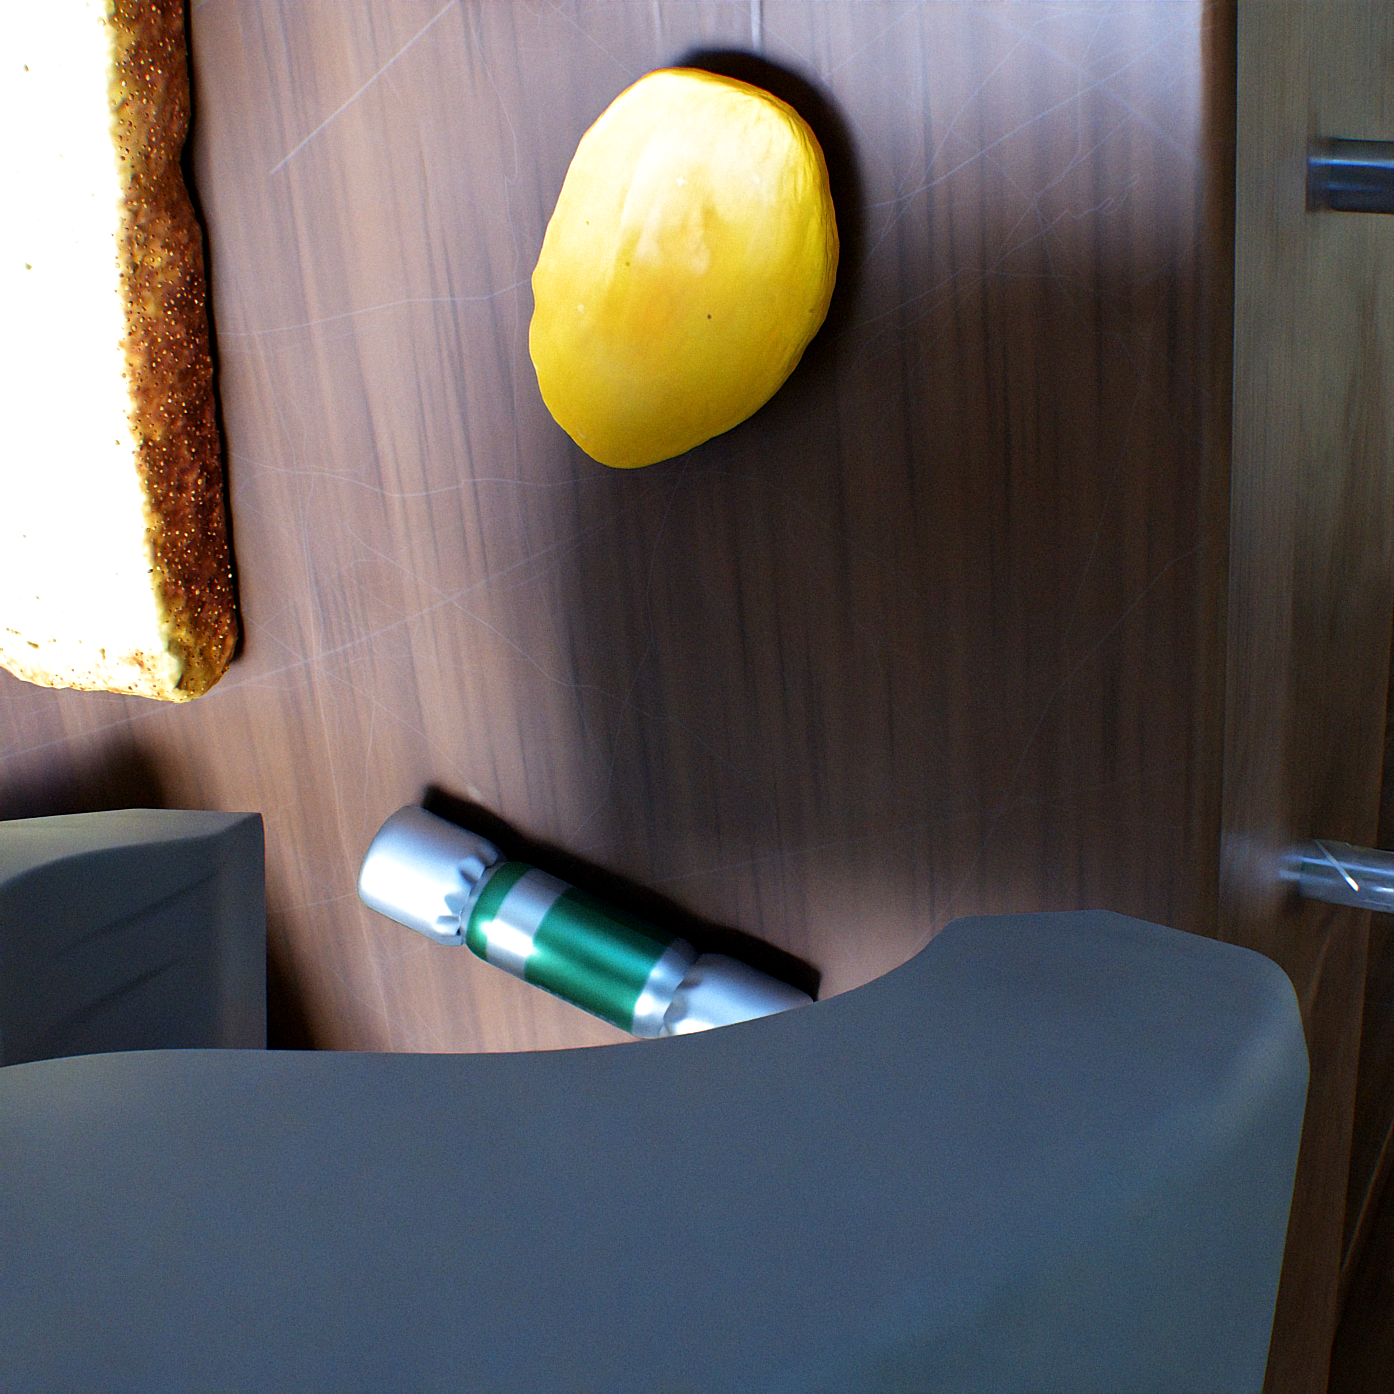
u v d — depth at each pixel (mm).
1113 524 196
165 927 155
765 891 235
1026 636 206
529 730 240
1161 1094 110
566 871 247
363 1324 83
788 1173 98
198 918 159
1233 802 213
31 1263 85
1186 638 198
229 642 251
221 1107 101
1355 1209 547
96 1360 79
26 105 214
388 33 207
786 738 224
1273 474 209
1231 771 210
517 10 199
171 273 224
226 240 227
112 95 210
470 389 222
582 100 201
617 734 235
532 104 203
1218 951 157
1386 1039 611
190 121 222
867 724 219
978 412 197
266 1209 91
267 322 230
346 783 257
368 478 234
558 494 223
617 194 191
